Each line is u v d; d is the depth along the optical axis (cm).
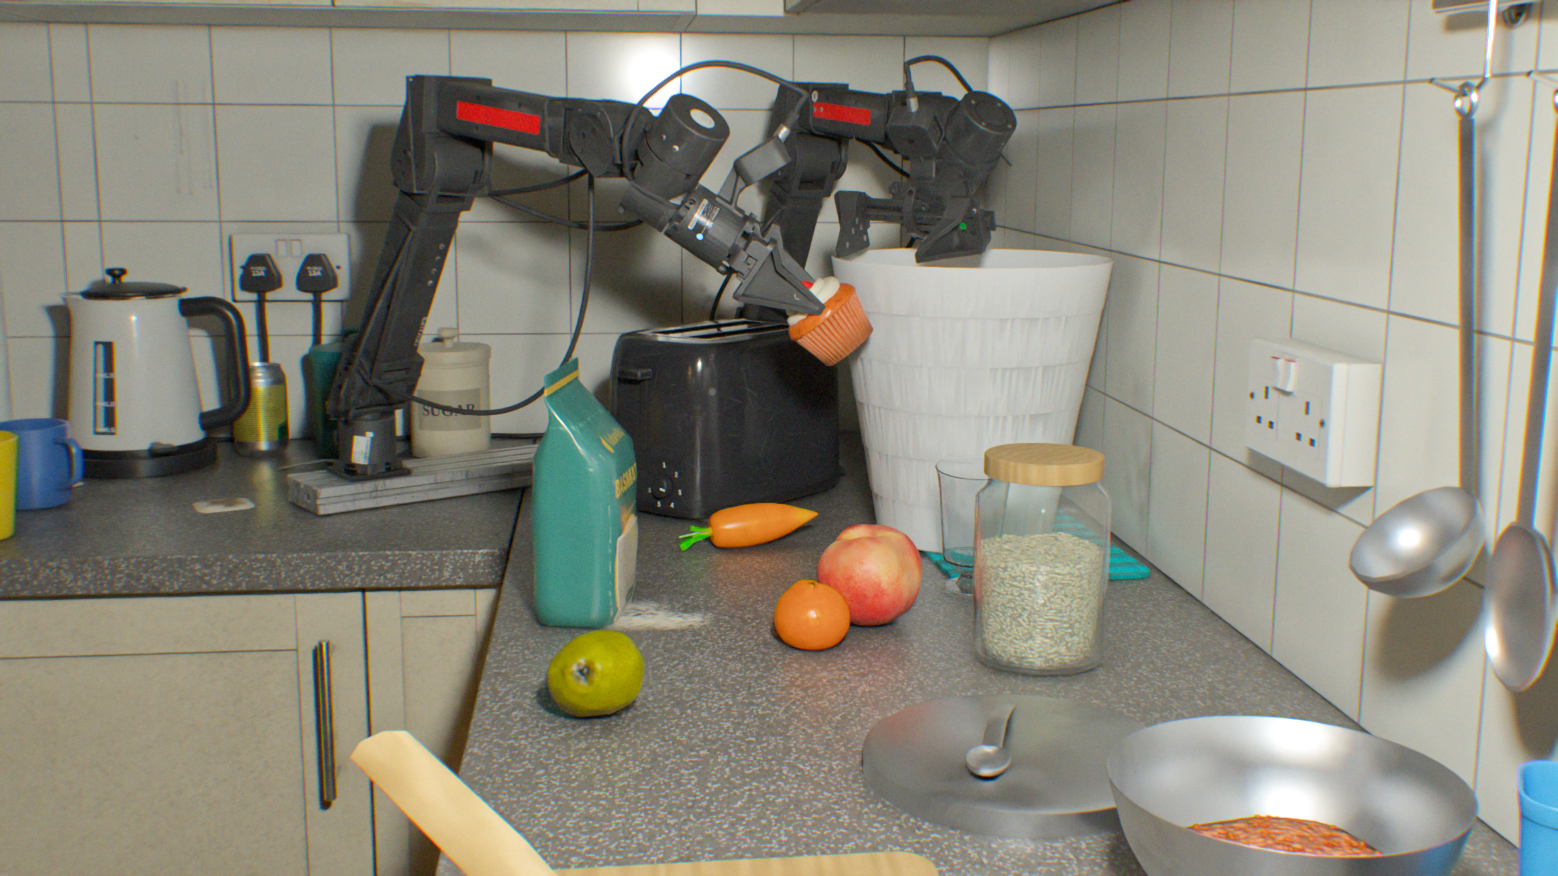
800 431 178.2
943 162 163.9
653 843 92.2
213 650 159.0
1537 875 75.0
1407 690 104.7
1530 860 75.2
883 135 173.7
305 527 166.1
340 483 172.8
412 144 159.3
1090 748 101.7
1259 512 128.2
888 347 151.6
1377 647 108.7
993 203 215.1
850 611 131.2
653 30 208.9
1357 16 110.4
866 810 96.9
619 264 215.7
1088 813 93.5
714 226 142.6
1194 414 142.2
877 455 157.9
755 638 130.3
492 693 116.9
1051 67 186.3
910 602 132.9
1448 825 81.0
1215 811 88.6
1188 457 143.8
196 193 207.6
